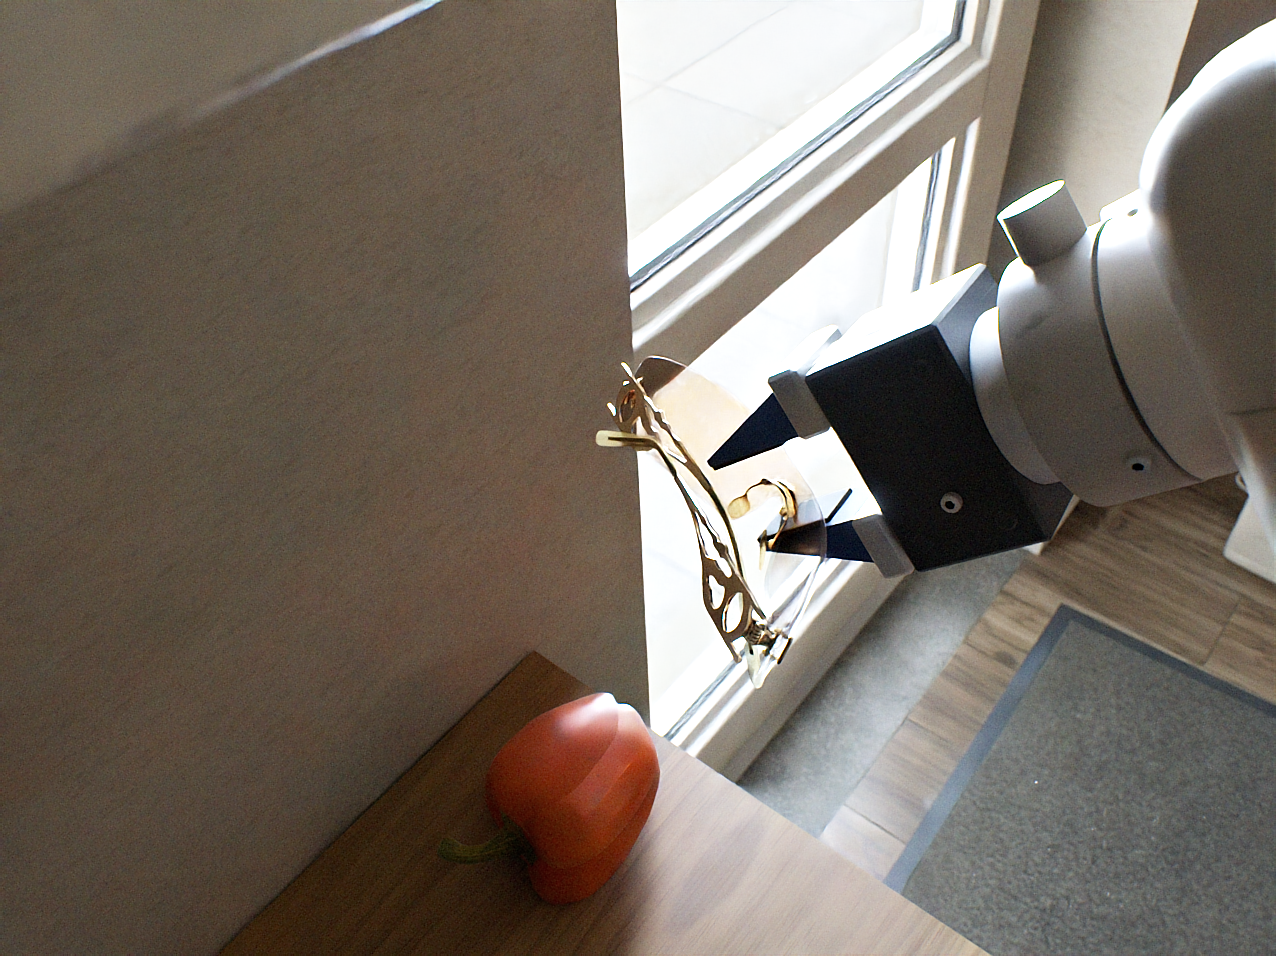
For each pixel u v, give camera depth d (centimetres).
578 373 57.5
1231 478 187.2
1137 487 31.2
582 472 61.9
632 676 78.8
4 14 10.4
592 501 64.1
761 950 53.4
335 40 13.4
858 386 34.6
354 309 43.6
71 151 11.4
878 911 54.5
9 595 37.0
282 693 50.0
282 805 53.5
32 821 41.8
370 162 41.1
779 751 154.9
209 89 12.3
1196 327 21.7
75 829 43.7
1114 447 30.0
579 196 51.5
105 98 11.5
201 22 11.9
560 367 56.0
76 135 11.4
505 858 57.0
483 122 44.7
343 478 47.1
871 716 158.3
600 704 55.0
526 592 62.7
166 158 34.8
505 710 63.0
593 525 65.4
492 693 63.8
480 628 60.5
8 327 33.1
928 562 36.5
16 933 43.6
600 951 53.6
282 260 39.9
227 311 39.0
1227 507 182.9
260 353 40.9
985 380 32.5
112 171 33.6
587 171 51.1
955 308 33.5
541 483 59.2
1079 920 137.1
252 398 41.5
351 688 53.8
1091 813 146.6
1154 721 155.6
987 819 146.5
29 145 11.1
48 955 45.5
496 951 53.8
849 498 40.5
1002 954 134.6
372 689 55.2
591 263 54.4
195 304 37.8
